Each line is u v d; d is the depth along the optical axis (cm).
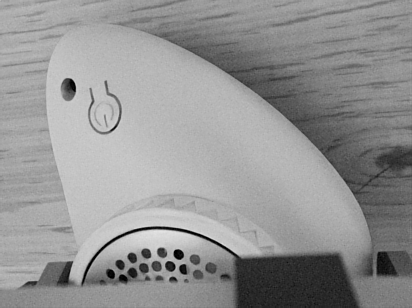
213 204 17.9
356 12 20.5
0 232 27.3
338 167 22.1
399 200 21.9
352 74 21.1
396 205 22.0
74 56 19.8
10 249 27.4
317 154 19.8
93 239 18.5
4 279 28.0
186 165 18.4
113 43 19.8
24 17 23.9
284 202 19.1
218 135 19.0
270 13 21.2
